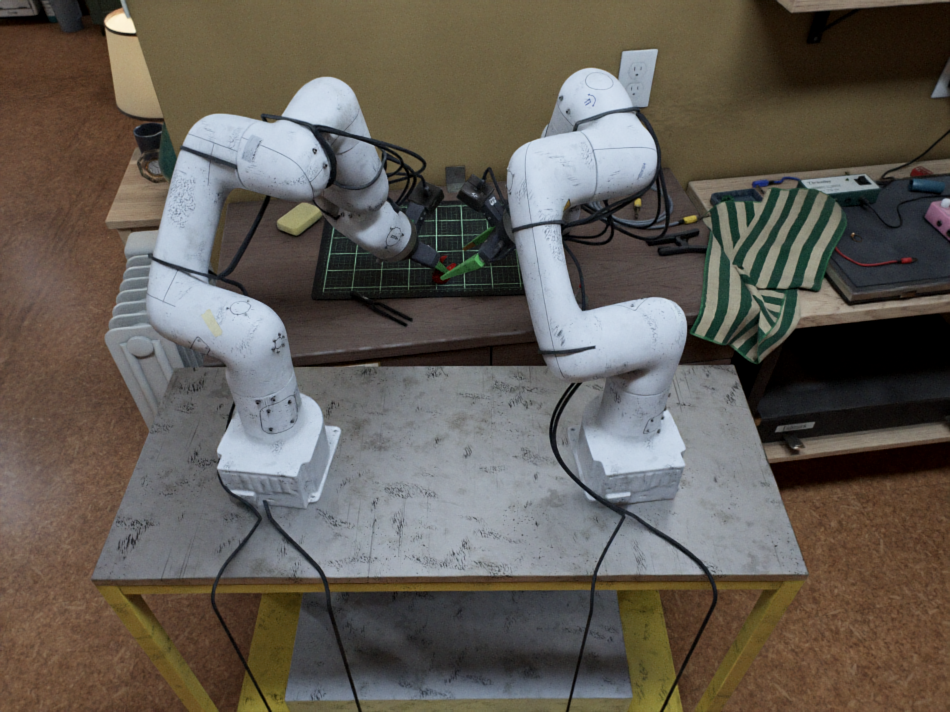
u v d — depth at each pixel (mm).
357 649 1425
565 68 1412
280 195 833
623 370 835
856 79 1526
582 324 804
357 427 1073
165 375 1654
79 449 2079
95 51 3960
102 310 2494
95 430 2127
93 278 2614
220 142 825
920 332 1836
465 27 1329
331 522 960
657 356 835
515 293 1294
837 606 1756
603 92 832
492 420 1083
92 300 2530
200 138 833
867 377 1727
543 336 818
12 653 1673
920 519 1926
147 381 1667
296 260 1363
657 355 834
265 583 914
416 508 976
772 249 1426
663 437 966
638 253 1381
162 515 968
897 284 1333
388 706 1383
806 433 1705
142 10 1231
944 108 1609
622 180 814
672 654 1672
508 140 1501
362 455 1037
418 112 1429
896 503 1960
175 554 927
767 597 976
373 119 1425
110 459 2054
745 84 1494
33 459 2054
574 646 1430
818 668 1653
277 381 879
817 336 1825
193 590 928
